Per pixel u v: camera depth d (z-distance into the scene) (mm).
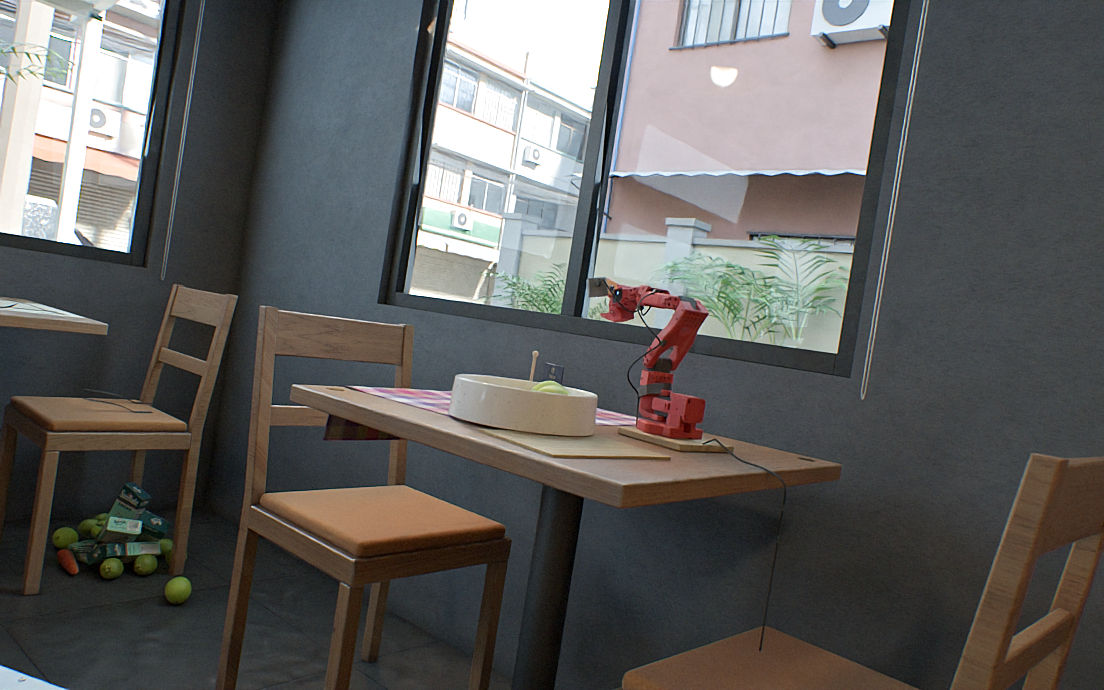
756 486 1168
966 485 1395
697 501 1736
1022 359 1355
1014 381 1360
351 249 2645
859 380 1531
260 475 1714
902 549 1455
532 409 1181
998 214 1397
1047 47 1371
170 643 1947
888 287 1510
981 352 1397
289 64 3007
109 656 1839
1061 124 1347
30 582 2096
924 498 1438
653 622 1782
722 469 1138
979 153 1425
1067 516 847
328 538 1523
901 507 1462
